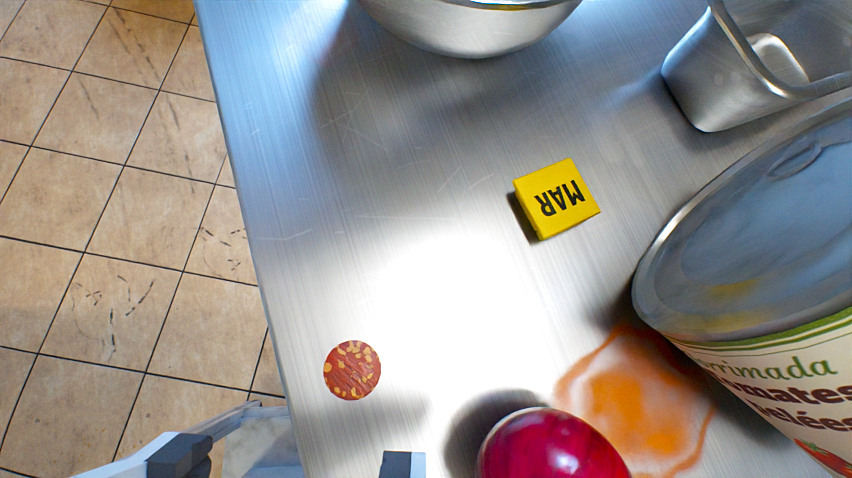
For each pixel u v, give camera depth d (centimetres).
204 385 98.3
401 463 10.6
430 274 22.1
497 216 23.7
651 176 25.9
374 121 24.6
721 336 13.8
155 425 94.5
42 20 122.4
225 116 23.4
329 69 25.3
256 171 22.7
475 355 21.2
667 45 29.6
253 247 21.4
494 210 23.8
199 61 124.9
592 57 28.3
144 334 100.0
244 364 100.9
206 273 106.3
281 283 21.0
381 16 21.4
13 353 95.1
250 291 106.4
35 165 109.0
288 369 19.8
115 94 118.1
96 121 114.9
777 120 28.8
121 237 106.3
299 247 21.7
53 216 105.7
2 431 90.1
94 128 114.2
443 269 22.3
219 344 101.5
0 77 115.2
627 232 24.5
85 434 92.2
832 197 14.1
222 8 25.6
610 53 28.7
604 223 24.5
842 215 13.1
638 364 22.1
